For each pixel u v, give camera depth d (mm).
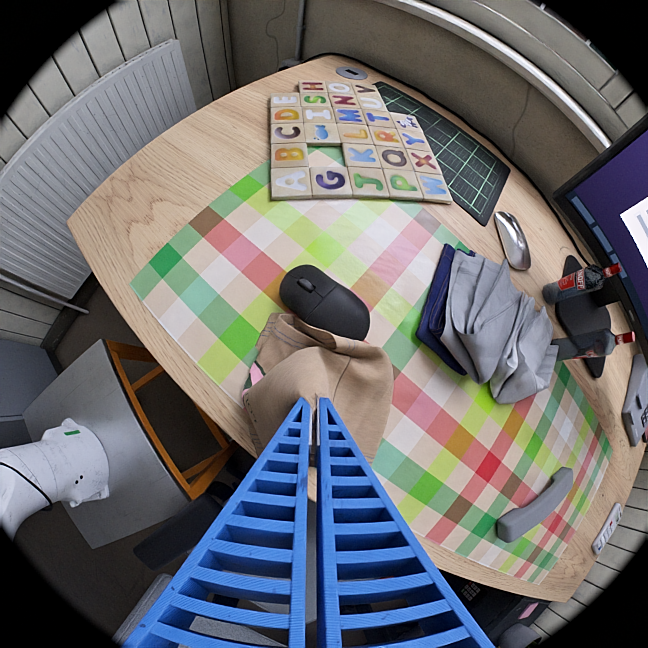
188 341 269
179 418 898
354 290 306
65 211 514
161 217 294
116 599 564
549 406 314
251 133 340
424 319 297
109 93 366
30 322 633
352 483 70
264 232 306
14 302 513
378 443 268
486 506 271
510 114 354
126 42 294
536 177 426
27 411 319
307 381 128
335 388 270
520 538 263
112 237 278
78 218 275
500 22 215
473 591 564
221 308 281
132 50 334
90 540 285
